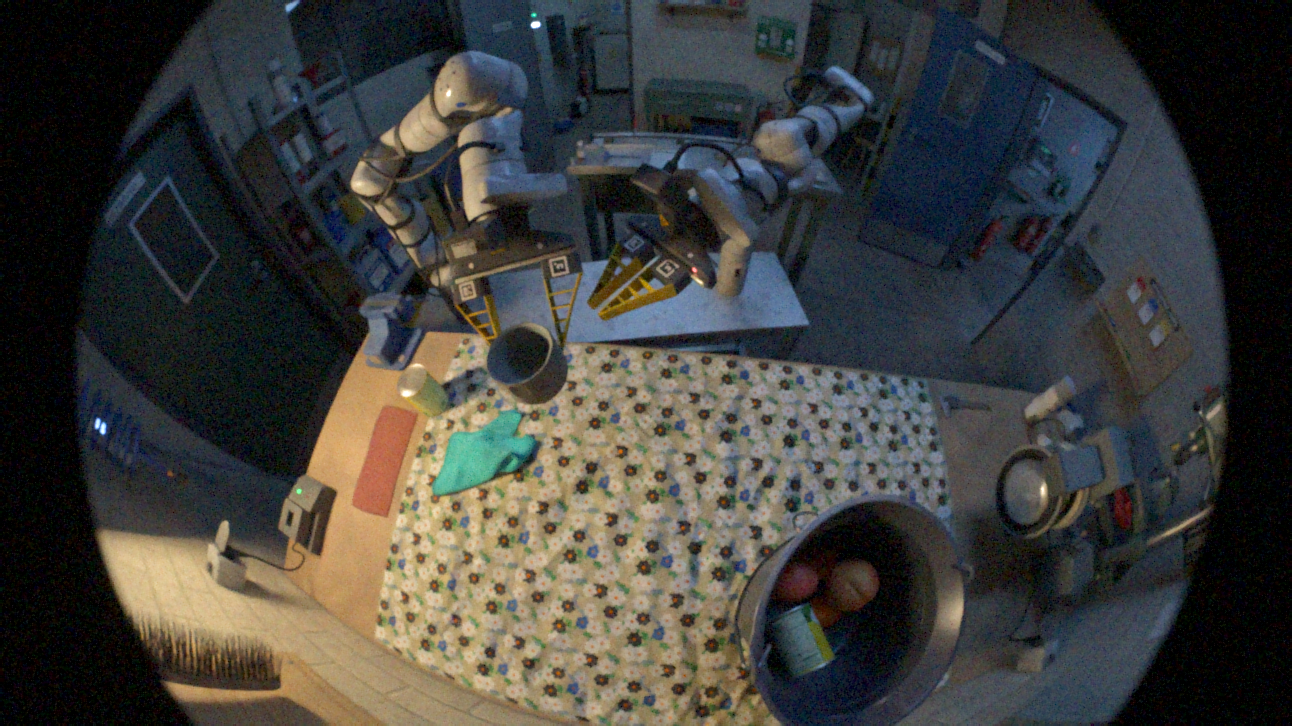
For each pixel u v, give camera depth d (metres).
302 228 0.954
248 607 0.191
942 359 1.783
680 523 0.541
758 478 0.579
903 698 0.208
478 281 0.328
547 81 2.742
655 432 0.629
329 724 0.105
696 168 1.226
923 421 0.621
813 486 0.566
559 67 3.314
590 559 0.509
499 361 0.345
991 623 0.353
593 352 0.724
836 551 0.457
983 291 2.190
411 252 0.666
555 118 3.672
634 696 0.384
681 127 2.576
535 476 0.584
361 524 0.509
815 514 0.463
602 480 0.582
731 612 0.459
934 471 0.559
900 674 0.249
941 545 0.303
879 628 0.363
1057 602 0.305
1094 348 0.732
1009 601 0.366
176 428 0.376
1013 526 0.359
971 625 0.367
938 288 2.154
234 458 0.695
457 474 0.565
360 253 1.197
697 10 1.609
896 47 1.960
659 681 0.399
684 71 2.104
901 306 2.022
